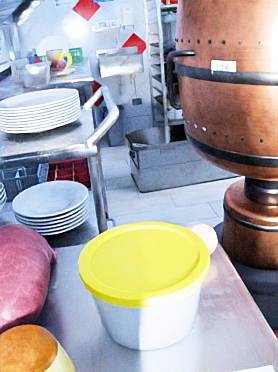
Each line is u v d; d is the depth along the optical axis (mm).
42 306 341
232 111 568
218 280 393
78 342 327
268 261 749
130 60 3185
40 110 1016
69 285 406
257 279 736
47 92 1228
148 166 2521
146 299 271
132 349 316
